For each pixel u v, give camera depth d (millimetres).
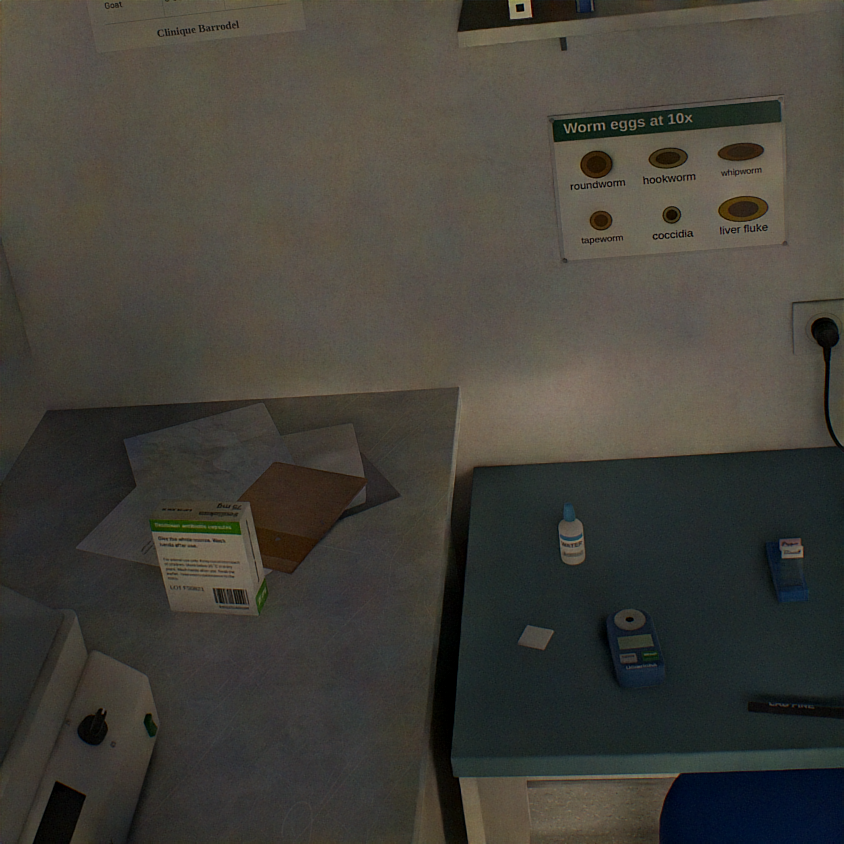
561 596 1745
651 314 1924
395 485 1795
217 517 1548
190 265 1999
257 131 1904
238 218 1959
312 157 1907
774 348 1917
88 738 1281
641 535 1837
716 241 1863
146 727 1369
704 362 1941
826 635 1597
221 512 1556
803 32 1742
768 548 1739
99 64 1899
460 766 1513
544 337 1962
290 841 1259
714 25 1755
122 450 1984
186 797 1330
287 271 1980
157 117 1917
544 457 2038
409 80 1844
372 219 1930
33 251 2028
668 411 1979
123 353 2074
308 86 1867
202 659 1524
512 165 1869
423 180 1896
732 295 1895
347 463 1860
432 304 1967
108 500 1863
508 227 1905
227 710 1440
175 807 1319
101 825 1217
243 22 1843
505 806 1894
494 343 1977
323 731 1390
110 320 2055
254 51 1859
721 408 1965
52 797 1212
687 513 1866
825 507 1827
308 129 1892
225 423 2012
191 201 1959
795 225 1843
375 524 1719
